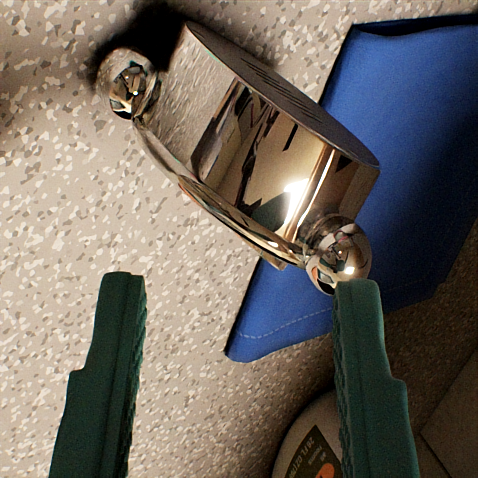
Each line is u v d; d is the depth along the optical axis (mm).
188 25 302
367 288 254
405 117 429
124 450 223
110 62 303
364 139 417
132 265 386
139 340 251
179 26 302
